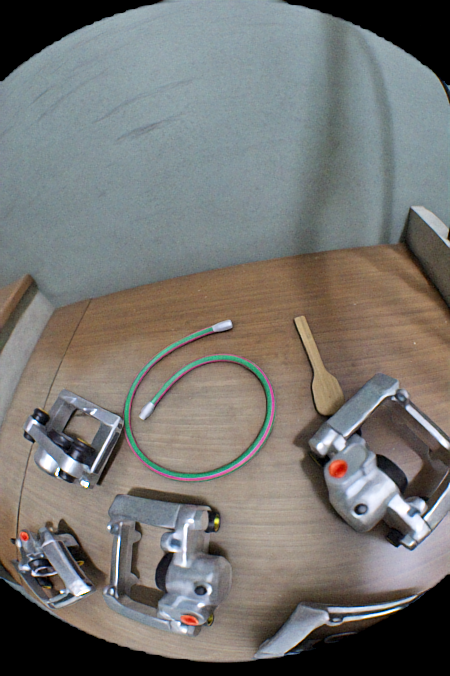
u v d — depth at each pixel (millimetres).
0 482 379
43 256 605
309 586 181
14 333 607
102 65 234
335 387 342
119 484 340
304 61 235
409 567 140
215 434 360
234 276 581
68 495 340
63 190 453
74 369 545
